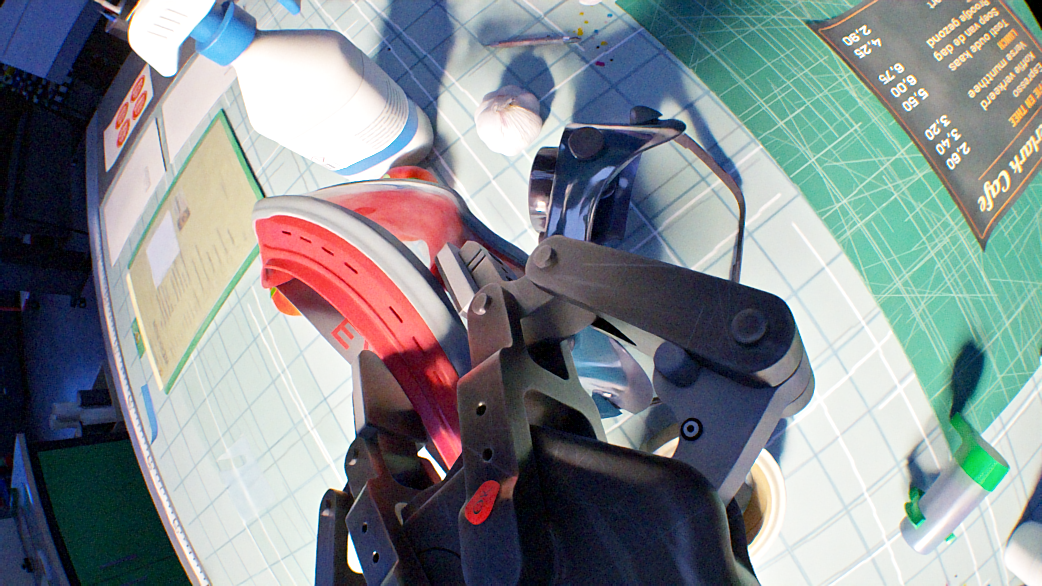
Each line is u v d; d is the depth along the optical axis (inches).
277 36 7.37
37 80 101.08
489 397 2.91
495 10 12.63
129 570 40.51
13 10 24.76
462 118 12.71
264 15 16.73
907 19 8.24
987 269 7.60
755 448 2.16
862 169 9.01
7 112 61.91
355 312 5.25
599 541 2.11
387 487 3.71
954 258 8.03
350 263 5.11
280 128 9.00
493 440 2.69
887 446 8.57
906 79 8.42
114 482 46.84
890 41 8.53
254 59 7.21
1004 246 7.36
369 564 2.99
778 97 9.77
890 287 8.71
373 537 3.11
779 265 9.82
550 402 3.36
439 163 12.84
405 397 5.47
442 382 5.15
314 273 5.48
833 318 9.31
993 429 7.35
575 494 2.36
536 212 9.49
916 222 8.46
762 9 9.87
